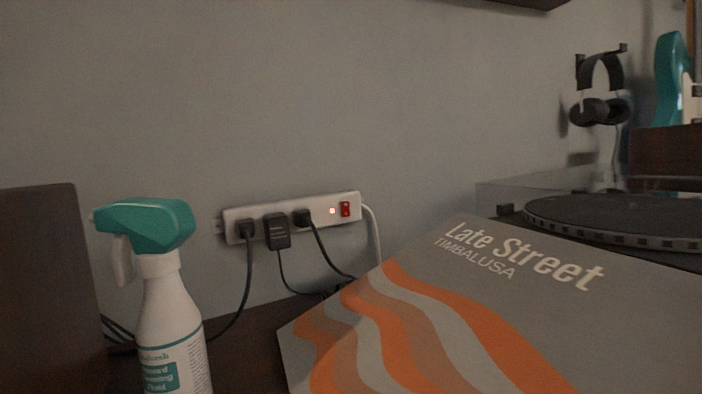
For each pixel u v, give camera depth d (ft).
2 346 0.546
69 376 0.752
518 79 2.274
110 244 1.294
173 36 1.334
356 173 1.761
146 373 0.765
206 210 1.443
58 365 0.712
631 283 0.726
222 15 1.409
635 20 2.883
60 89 1.190
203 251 1.450
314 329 1.058
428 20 1.894
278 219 1.338
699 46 2.634
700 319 0.594
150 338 0.750
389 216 1.877
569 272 0.829
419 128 1.924
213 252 1.470
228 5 1.416
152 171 1.339
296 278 1.656
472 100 2.095
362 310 1.047
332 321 1.058
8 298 0.579
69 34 1.189
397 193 1.890
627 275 0.749
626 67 2.879
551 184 2.534
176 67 1.347
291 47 1.553
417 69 1.886
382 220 1.858
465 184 2.123
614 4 2.720
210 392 0.861
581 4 2.524
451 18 1.968
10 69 1.127
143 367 0.767
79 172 1.232
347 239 1.768
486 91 2.145
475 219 1.292
